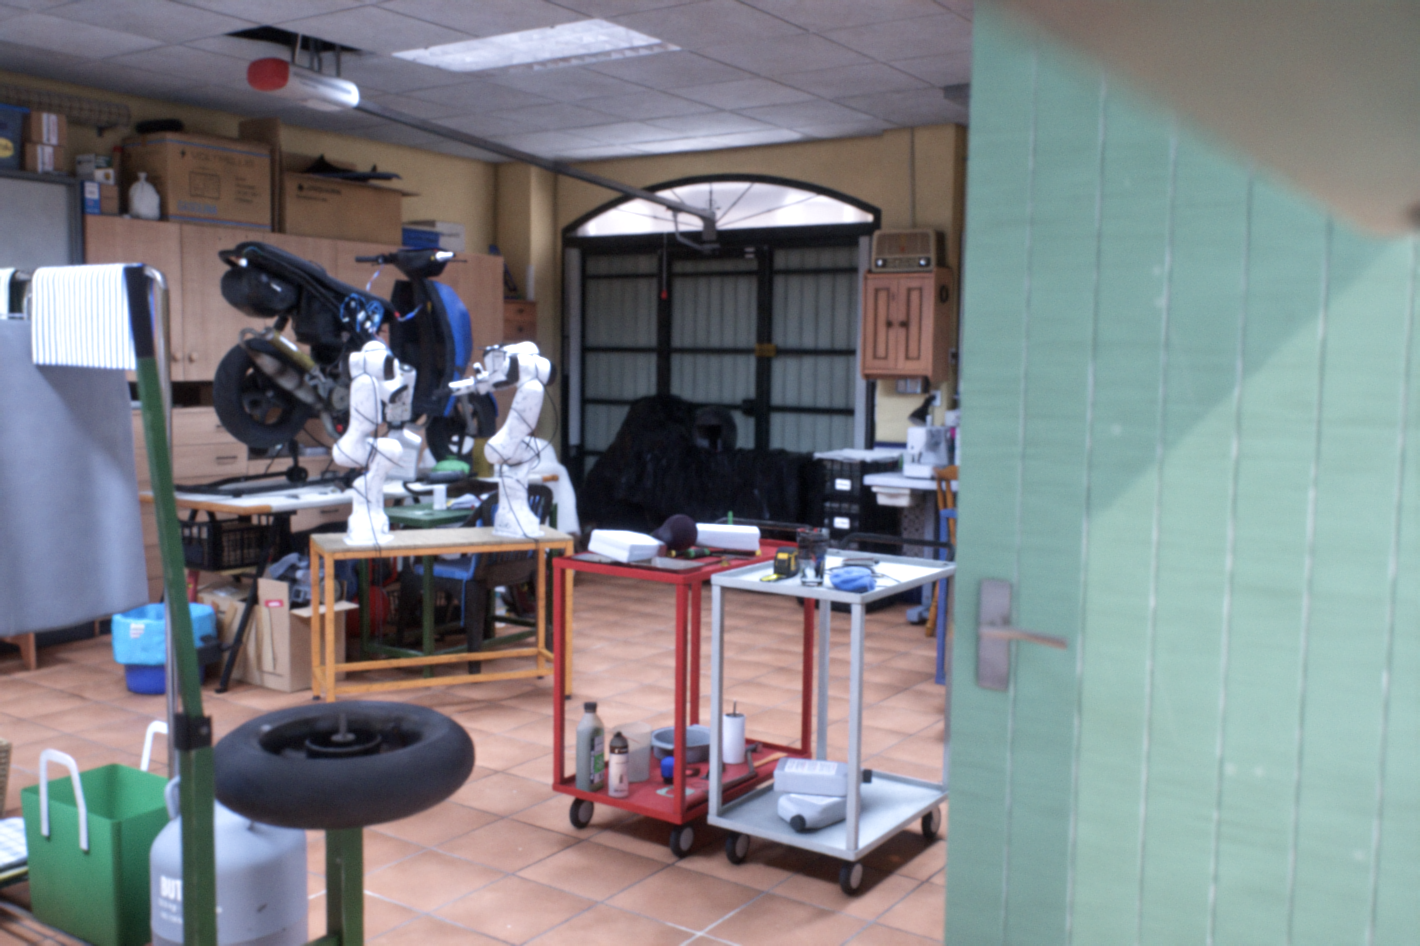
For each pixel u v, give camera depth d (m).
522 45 5.519
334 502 5.487
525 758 4.447
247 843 2.540
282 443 5.706
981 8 1.740
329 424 5.786
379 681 5.459
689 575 3.463
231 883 2.507
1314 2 0.248
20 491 2.952
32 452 2.959
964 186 7.193
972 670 1.811
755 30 5.107
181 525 5.385
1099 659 1.715
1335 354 1.540
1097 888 1.737
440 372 6.412
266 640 5.302
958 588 1.813
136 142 6.492
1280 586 1.590
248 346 5.416
